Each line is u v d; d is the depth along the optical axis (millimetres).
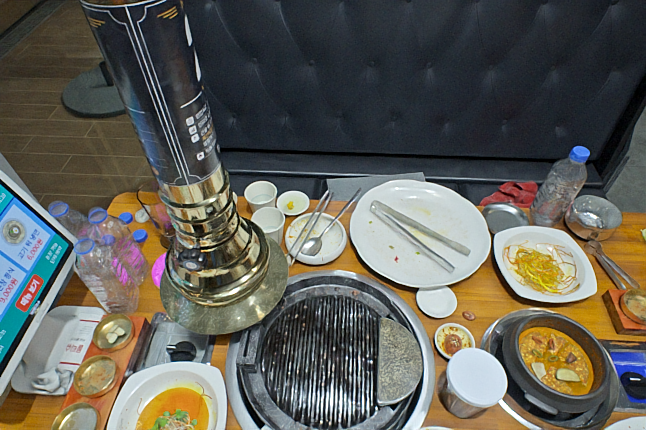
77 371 718
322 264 910
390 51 1275
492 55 1267
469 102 1371
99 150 2296
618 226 900
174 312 750
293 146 1533
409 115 1422
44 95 2662
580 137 1426
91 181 2135
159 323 825
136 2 388
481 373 643
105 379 725
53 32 3238
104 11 389
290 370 738
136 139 2356
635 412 703
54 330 762
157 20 407
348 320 792
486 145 1480
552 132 1435
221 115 1473
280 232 908
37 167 2211
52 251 708
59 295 1032
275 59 1314
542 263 884
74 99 2561
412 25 1220
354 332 774
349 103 1404
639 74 1268
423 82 1342
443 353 754
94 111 2478
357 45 1269
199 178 560
